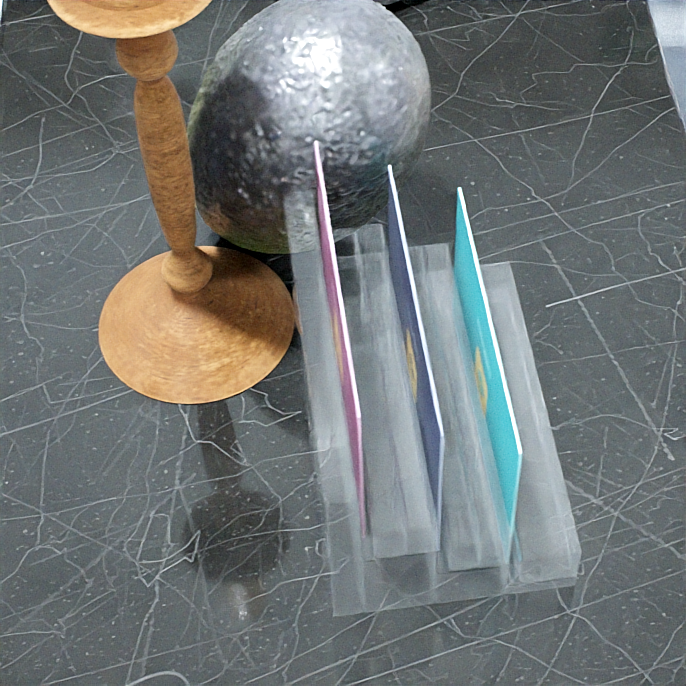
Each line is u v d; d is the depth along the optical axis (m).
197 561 0.406
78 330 0.454
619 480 0.417
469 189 0.483
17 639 0.394
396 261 0.400
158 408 0.436
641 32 0.524
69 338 0.452
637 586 0.397
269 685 0.384
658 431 0.426
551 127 0.499
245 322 0.441
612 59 0.517
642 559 0.402
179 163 0.391
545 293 0.457
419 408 0.385
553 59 0.518
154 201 0.405
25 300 0.462
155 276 0.451
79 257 0.471
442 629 0.392
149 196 0.486
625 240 0.468
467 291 0.408
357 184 0.406
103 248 0.473
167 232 0.414
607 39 0.523
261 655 0.389
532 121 0.500
